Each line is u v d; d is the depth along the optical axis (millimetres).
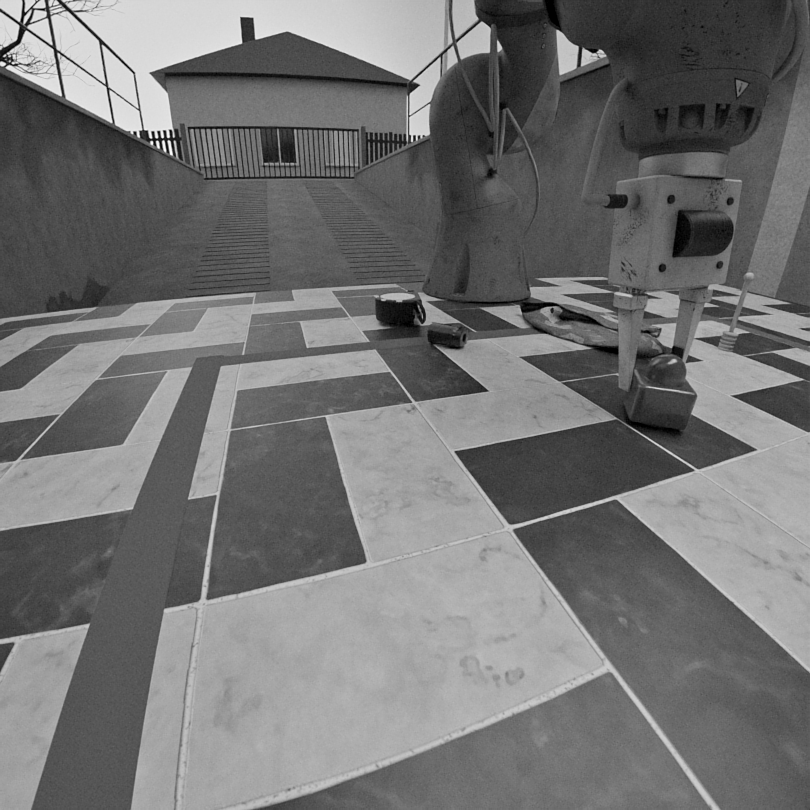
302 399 360
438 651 153
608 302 774
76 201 2613
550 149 2607
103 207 3074
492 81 563
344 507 230
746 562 187
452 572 188
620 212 277
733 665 140
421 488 246
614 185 2147
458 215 712
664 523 216
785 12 181
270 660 148
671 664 143
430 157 4617
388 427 315
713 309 756
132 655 146
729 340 500
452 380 401
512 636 158
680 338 322
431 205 4809
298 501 234
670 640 153
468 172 670
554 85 595
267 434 304
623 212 274
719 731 120
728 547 197
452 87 615
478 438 300
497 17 488
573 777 112
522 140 650
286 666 146
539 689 138
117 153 3418
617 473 259
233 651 151
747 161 1441
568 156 2455
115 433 302
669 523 215
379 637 158
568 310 585
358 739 124
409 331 560
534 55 536
